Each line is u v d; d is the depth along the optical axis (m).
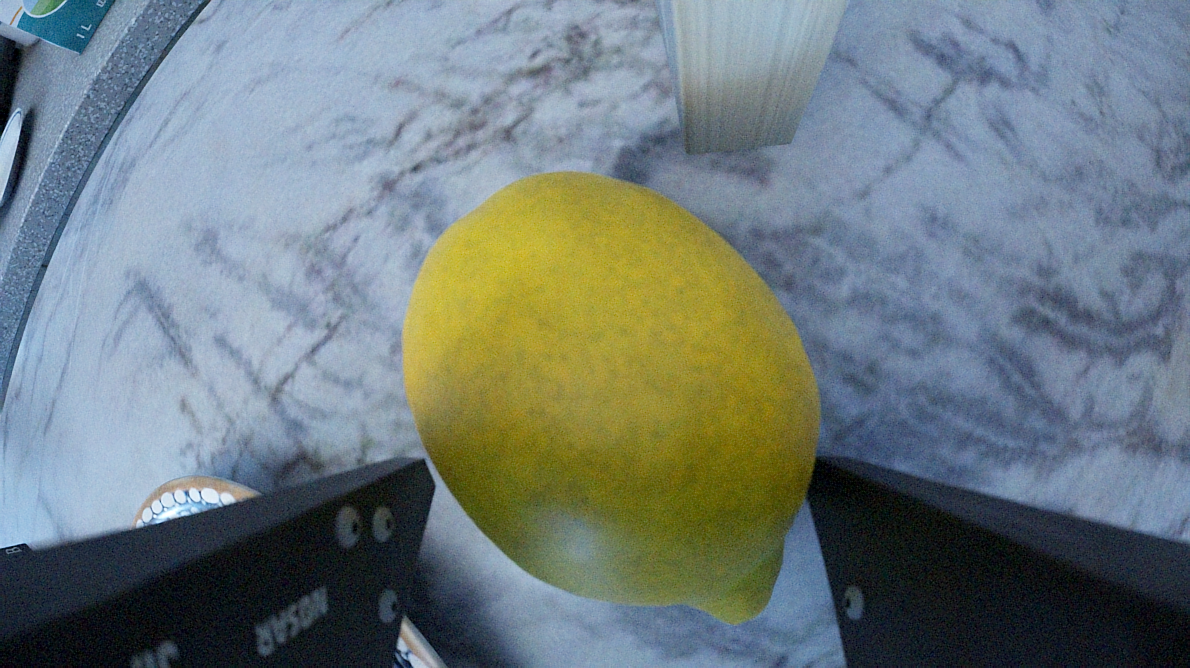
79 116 0.222
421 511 0.096
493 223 0.081
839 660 0.122
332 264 0.160
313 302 0.161
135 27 0.210
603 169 0.142
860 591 0.071
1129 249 0.105
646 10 0.141
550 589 0.141
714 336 0.070
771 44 0.082
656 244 0.074
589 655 0.138
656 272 0.071
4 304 0.258
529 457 0.069
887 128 0.126
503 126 0.149
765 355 0.073
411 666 0.117
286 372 0.163
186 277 0.178
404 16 0.159
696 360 0.068
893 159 0.125
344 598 0.062
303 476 0.160
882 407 0.124
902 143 0.125
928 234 0.123
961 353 0.120
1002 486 0.115
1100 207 0.108
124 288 0.191
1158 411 0.100
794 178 0.131
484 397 0.071
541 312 0.070
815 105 0.130
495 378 0.070
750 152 0.134
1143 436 0.102
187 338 0.176
